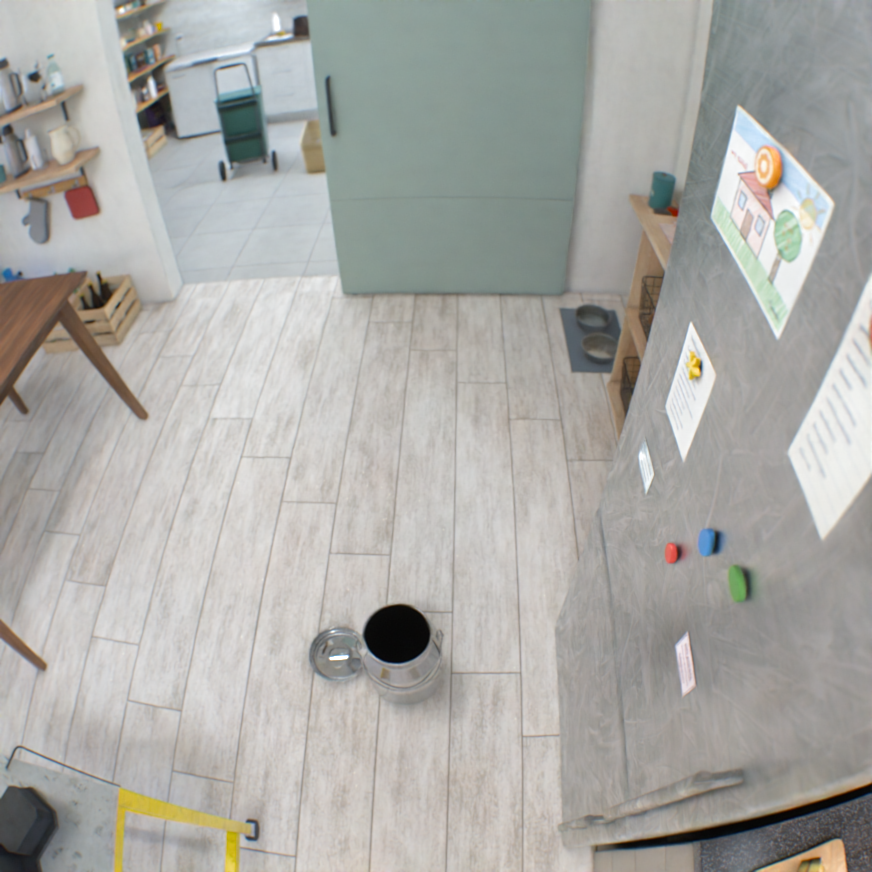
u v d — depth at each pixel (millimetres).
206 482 2153
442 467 2182
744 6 401
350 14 1797
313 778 1456
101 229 2574
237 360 2604
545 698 1612
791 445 448
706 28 1678
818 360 401
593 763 1074
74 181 2323
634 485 947
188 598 1833
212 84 4446
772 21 362
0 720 1459
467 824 1367
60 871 592
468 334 2674
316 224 3419
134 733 1505
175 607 1808
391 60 1961
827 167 347
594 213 2538
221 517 2049
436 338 2659
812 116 349
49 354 2733
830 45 292
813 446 411
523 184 2393
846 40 270
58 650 1668
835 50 288
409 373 2512
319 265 3099
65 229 2548
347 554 1950
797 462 437
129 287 2790
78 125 2098
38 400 2495
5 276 2480
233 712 1580
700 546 626
